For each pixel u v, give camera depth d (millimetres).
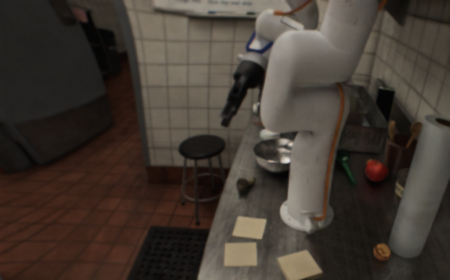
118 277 1405
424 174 597
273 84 499
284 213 738
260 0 1554
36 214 1625
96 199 1836
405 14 1357
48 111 2031
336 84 602
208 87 1825
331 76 517
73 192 1842
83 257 1445
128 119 2939
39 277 1310
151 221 1805
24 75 1899
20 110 1874
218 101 1898
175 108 1851
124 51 5018
